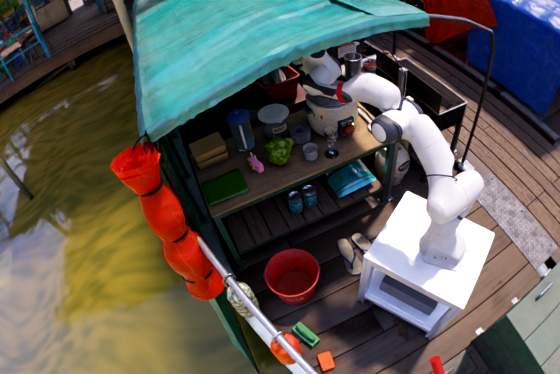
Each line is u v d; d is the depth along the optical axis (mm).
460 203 970
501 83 2592
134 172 955
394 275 1254
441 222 987
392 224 1380
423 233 1328
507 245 1746
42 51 6037
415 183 2163
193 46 1303
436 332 1364
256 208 1984
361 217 2050
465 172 1035
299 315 1696
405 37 3564
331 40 1048
